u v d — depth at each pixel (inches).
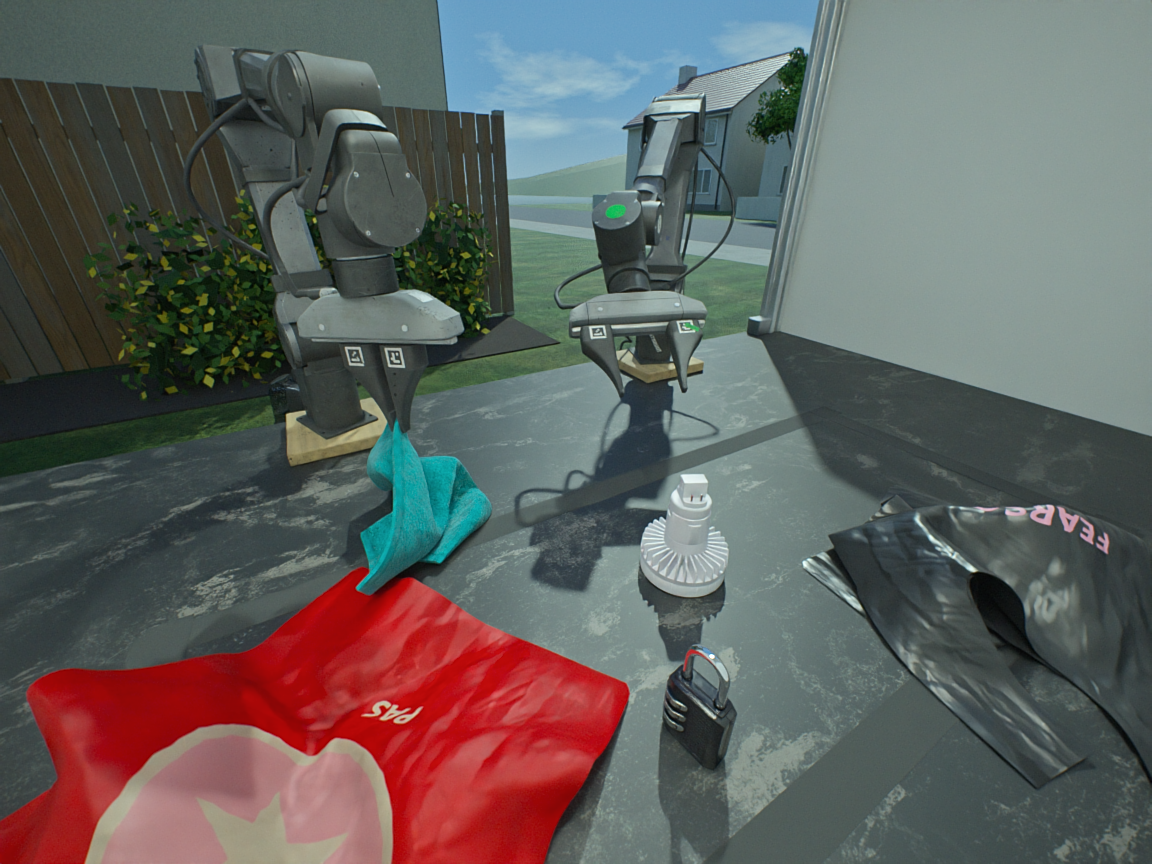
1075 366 28.05
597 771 11.17
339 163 12.77
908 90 32.21
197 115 124.32
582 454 24.46
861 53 34.17
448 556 17.71
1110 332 26.52
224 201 133.88
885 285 36.21
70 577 16.81
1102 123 25.10
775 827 10.17
